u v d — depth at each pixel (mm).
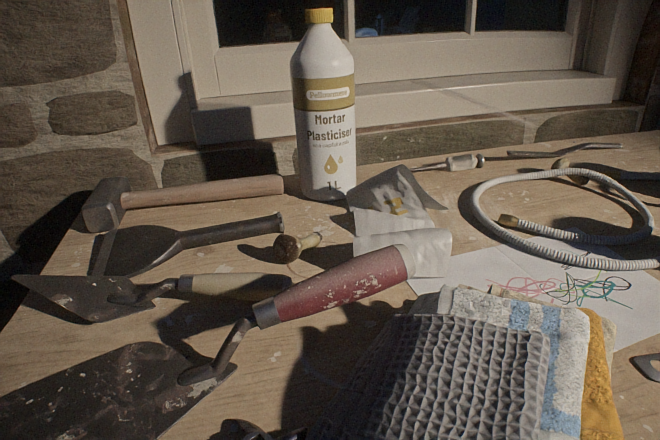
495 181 578
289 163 712
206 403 282
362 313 358
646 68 823
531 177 588
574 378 225
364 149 730
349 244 461
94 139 617
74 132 602
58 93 573
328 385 293
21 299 704
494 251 435
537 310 274
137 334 346
